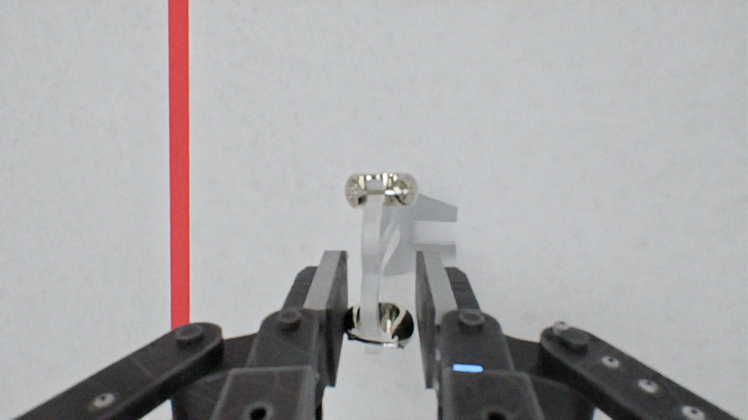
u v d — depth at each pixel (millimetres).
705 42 147
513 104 166
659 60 151
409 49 174
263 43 191
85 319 236
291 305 100
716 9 145
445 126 174
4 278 250
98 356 236
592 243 163
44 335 246
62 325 241
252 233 202
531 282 171
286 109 191
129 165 217
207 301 213
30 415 61
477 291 177
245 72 195
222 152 202
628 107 155
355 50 180
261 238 201
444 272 108
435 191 177
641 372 69
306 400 59
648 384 65
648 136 155
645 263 159
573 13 157
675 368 160
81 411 61
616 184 159
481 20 166
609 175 159
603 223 162
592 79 158
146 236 219
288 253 198
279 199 197
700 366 158
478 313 84
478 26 166
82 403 63
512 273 172
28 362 252
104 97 217
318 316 92
